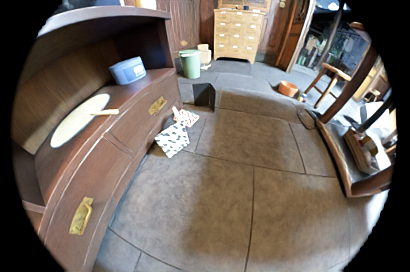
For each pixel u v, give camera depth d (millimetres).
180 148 486
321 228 211
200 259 218
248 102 752
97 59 343
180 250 237
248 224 282
